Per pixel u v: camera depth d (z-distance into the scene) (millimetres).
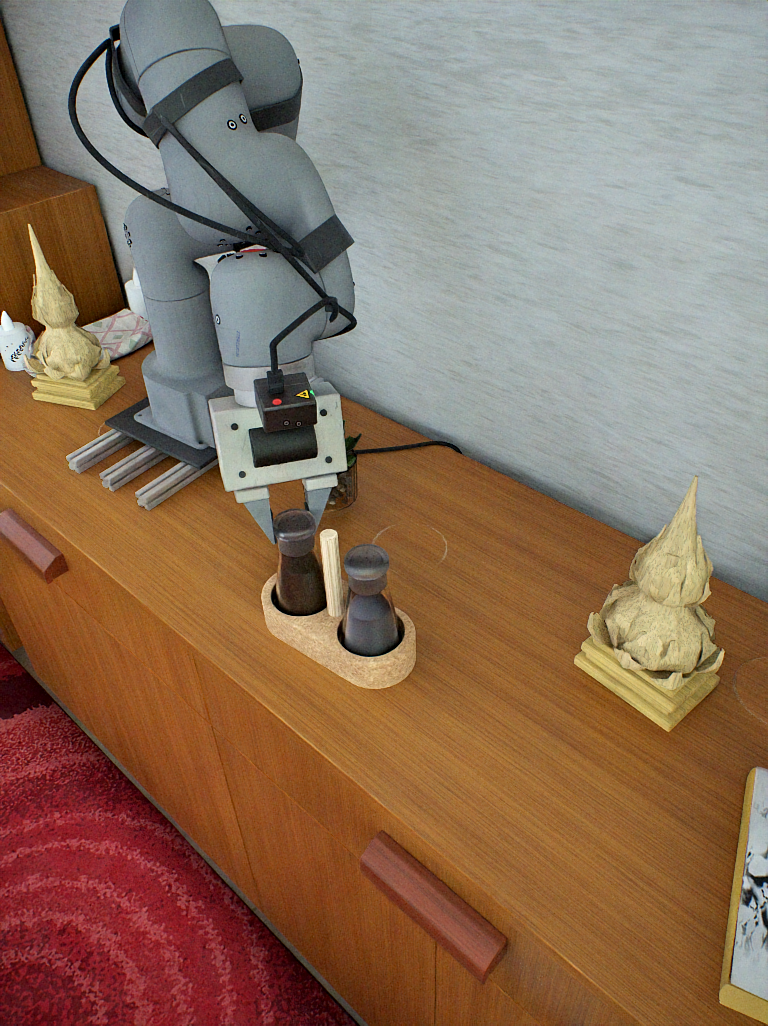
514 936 627
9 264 1330
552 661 770
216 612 833
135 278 1311
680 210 719
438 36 802
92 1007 1170
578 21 701
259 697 748
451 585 852
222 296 652
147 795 1435
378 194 959
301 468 726
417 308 1006
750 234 688
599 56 703
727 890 600
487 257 892
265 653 789
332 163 986
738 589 835
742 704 726
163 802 1321
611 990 551
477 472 1002
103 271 1457
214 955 1219
